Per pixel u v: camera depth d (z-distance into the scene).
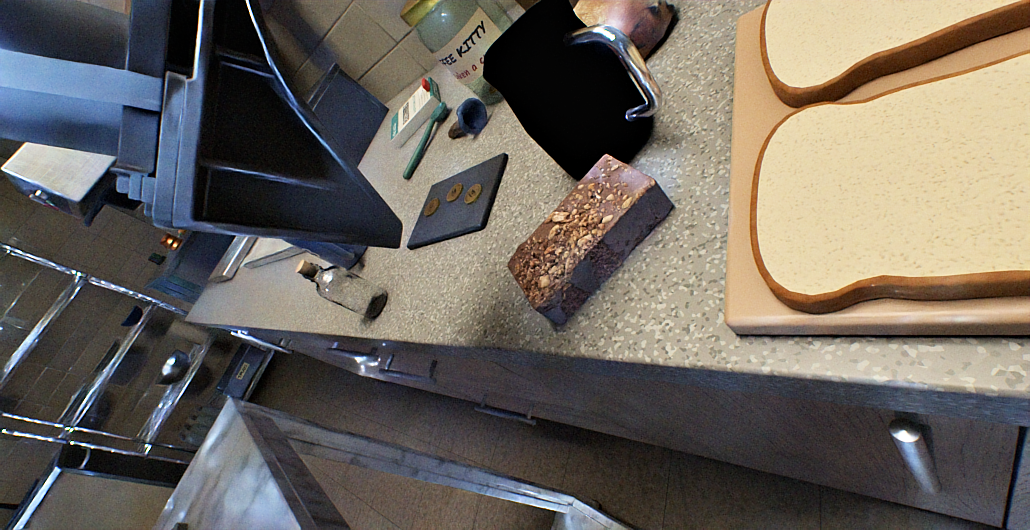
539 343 0.293
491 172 0.456
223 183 0.153
